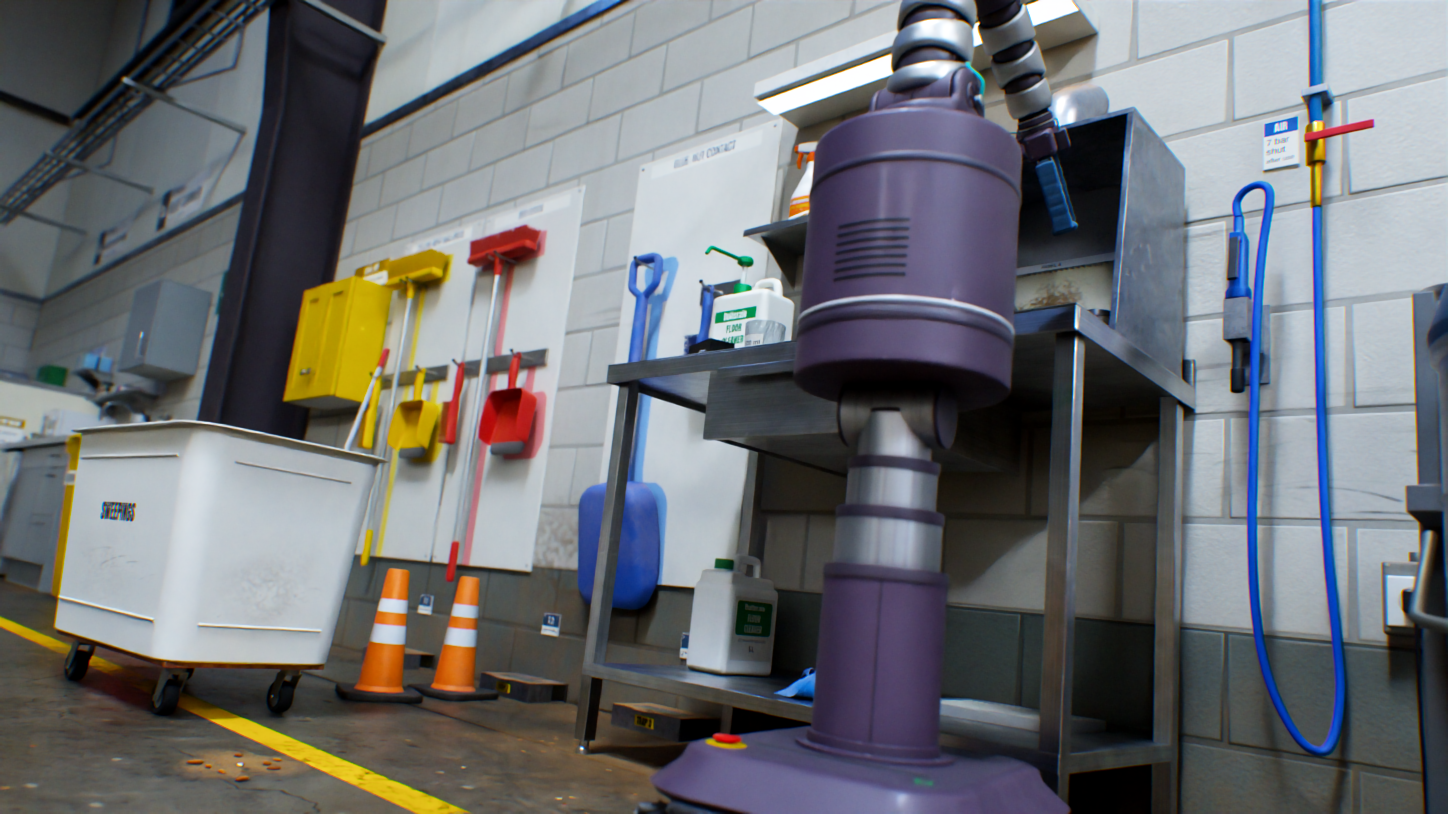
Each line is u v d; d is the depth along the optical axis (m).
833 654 1.201
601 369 3.316
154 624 2.023
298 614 2.202
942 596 1.214
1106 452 2.065
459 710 2.642
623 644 2.960
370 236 4.816
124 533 2.198
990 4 1.687
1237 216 1.875
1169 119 2.125
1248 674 1.796
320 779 1.631
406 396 4.195
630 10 3.659
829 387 1.343
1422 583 1.211
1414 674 1.629
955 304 1.185
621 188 3.459
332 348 4.385
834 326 1.224
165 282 6.062
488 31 4.410
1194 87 2.102
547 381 3.502
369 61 5.237
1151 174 1.879
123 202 8.404
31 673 2.444
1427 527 1.481
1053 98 2.137
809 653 2.480
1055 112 2.109
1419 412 1.518
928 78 1.362
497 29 4.354
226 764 1.661
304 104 5.042
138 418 6.017
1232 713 1.800
